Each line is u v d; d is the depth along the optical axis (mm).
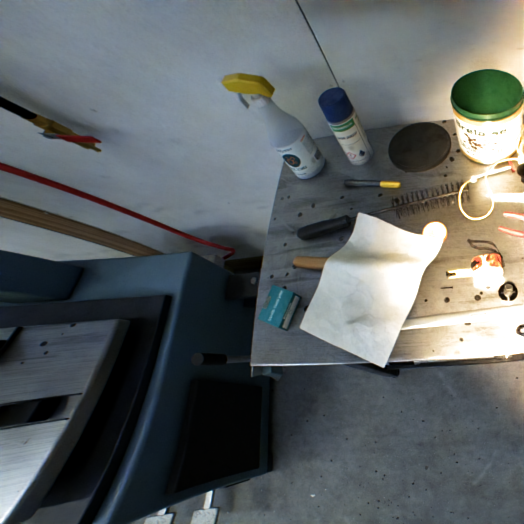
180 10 549
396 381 1481
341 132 703
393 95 800
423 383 1480
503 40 686
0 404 769
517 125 733
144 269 1005
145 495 833
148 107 712
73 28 581
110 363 825
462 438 1407
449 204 770
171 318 948
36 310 930
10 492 714
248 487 1303
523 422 1431
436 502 1315
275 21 574
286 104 761
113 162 858
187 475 909
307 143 728
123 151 825
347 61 683
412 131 838
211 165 909
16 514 708
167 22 565
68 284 969
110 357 826
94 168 876
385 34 637
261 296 706
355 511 1290
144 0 539
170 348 925
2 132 777
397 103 827
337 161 824
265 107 607
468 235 754
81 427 774
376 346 673
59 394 779
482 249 742
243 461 1130
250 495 1292
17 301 947
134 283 987
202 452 964
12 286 887
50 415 761
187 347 984
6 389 786
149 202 1030
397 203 739
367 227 752
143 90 676
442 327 689
